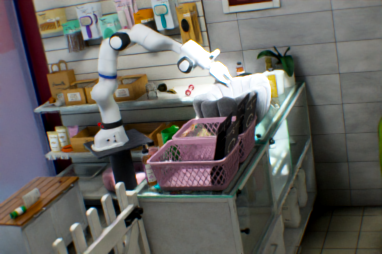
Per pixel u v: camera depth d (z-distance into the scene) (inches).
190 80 152.21
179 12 140.20
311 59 139.71
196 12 144.22
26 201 140.38
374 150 142.05
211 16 144.82
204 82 151.01
